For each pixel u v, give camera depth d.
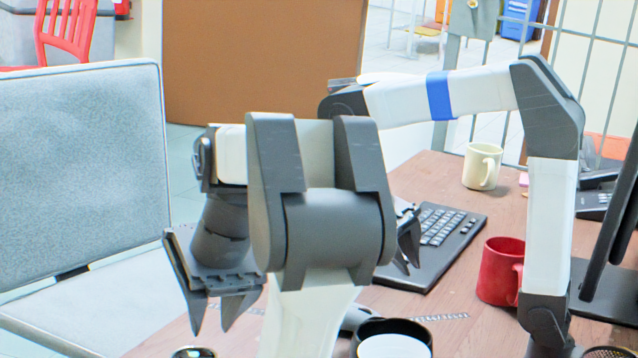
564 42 3.815
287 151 0.577
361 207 0.593
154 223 1.794
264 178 0.562
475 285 1.367
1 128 1.405
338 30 3.855
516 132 5.023
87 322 1.489
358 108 0.969
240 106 3.932
